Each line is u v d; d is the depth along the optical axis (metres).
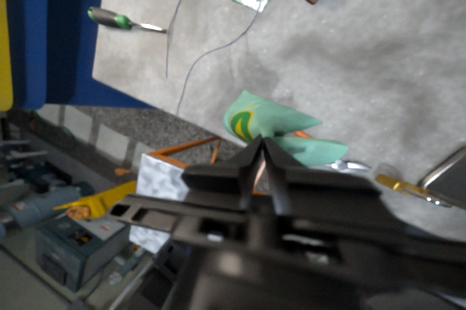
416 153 0.234
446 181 0.230
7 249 1.550
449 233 0.248
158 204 0.059
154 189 0.389
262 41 0.255
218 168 0.055
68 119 1.763
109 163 1.757
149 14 0.299
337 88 0.242
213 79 0.295
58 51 0.409
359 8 0.212
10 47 0.330
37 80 0.392
